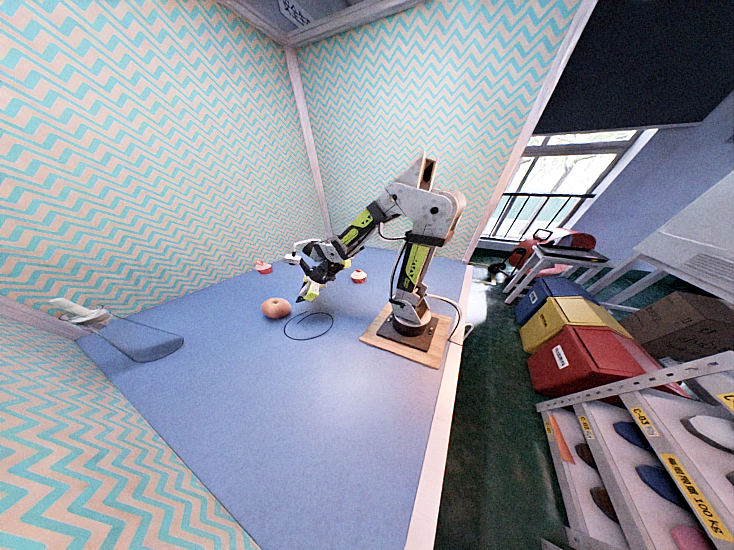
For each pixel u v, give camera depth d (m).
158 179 0.500
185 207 0.566
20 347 0.299
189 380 0.367
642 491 0.488
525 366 1.091
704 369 0.431
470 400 0.918
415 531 0.211
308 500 0.229
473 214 0.774
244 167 0.664
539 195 1.996
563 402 0.756
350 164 0.843
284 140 0.751
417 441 0.282
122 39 0.389
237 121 0.600
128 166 0.451
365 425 0.301
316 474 0.250
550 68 0.467
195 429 0.295
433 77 0.558
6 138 0.330
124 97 0.414
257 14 0.533
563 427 0.764
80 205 0.415
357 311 0.568
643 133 1.529
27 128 0.342
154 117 0.459
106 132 0.411
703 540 0.412
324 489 0.238
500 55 0.484
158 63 0.436
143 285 0.548
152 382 0.363
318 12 1.153
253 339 0.464
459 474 0.684
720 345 0.951
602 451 0.563
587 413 0.653
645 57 1.229
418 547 0.201
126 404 0.318
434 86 0.570
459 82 0.544
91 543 0.127
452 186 0.735
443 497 0.634
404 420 0.307
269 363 0.403
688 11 1.089
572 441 0.723
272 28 0.577
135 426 0.275
